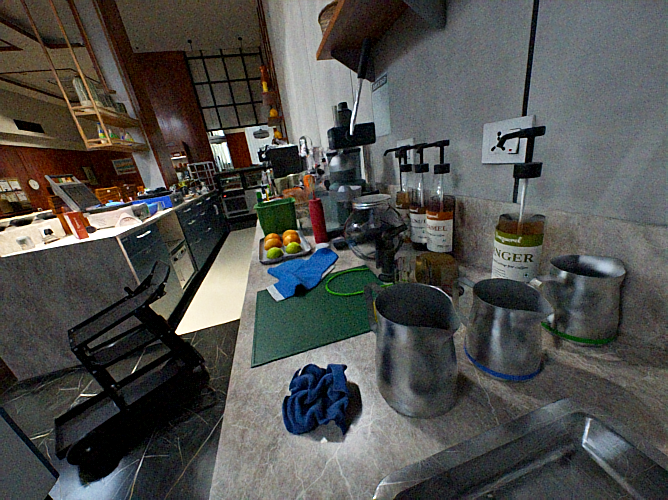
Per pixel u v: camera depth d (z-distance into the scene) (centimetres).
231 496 25.5
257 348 45.4
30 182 663.0
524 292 34.3
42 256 169.3
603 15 34.1
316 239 95.6
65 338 188.6
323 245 85.2
